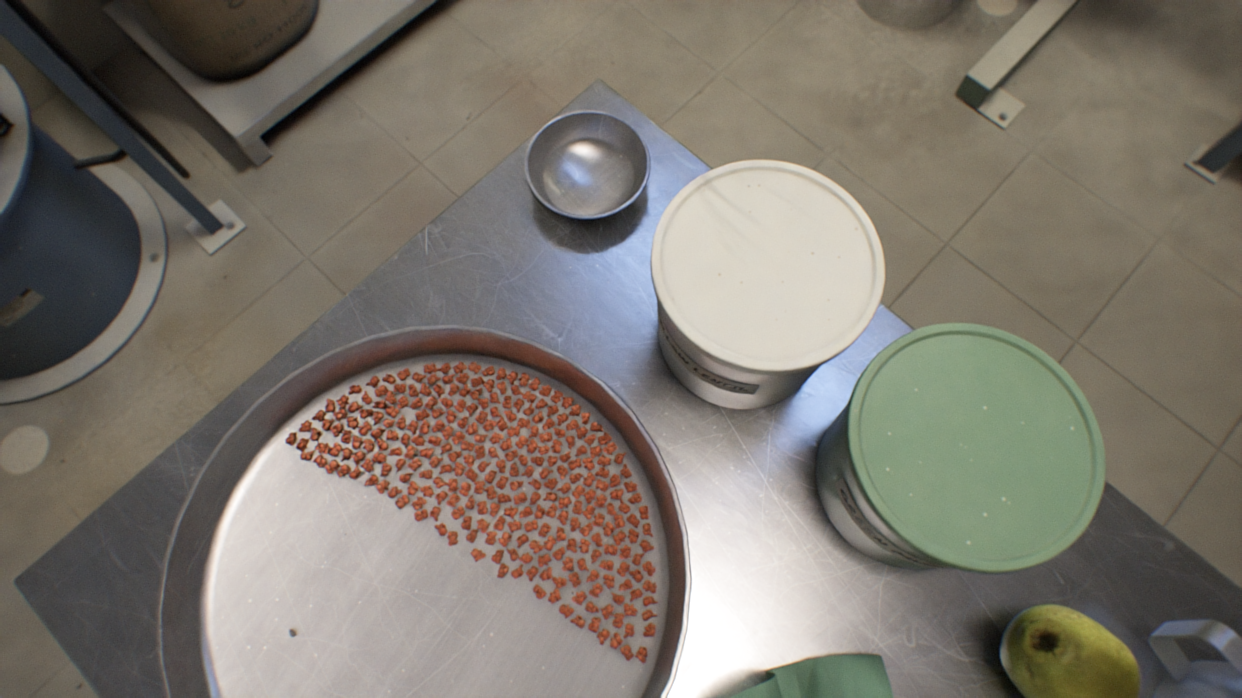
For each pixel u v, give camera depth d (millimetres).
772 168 472
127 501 520
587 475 518
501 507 517
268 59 1535
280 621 493
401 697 478
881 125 1632
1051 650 425
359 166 1605
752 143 1620
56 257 1305
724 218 462
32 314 1313
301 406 535
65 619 495
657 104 1653
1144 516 514
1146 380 1444
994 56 1607
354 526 513
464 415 538
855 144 1617
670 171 604
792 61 1690
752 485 522
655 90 1665
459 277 574
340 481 523
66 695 1270
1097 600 496
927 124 1634
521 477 523
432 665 484
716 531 512
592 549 507
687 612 464
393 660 485
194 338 1478
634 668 483
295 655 486
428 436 533
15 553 1346
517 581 501
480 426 535
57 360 1436
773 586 500
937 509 404
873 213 1563
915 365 430
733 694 479
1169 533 511
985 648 487
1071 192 1578
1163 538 509
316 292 1509
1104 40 1706
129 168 1604
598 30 1720
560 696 478
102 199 1432
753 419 537
